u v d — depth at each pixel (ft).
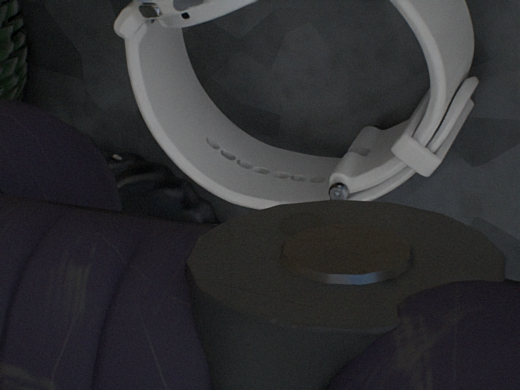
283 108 1.064
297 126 1.064
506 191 1.000
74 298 0.292
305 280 0.279
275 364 0.267
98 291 0.292
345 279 0.278
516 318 0.258
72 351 0.288
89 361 0.288
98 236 0.302
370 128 1.014
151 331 0.284
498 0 0.948
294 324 0.263
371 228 0.298
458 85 0.935
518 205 0.999
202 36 1.075
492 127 0.986
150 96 1.000
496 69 0.968
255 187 1.017
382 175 0.952
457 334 0.255
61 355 0.289
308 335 0.262
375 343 0.261
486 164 0.999
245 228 0.303
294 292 0.274
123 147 1.152
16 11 1.126
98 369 0.287
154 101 1.004
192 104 1.041
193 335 0.282
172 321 0.284
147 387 0.282
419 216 0.309
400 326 0.262
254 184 1.020
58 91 1.163
